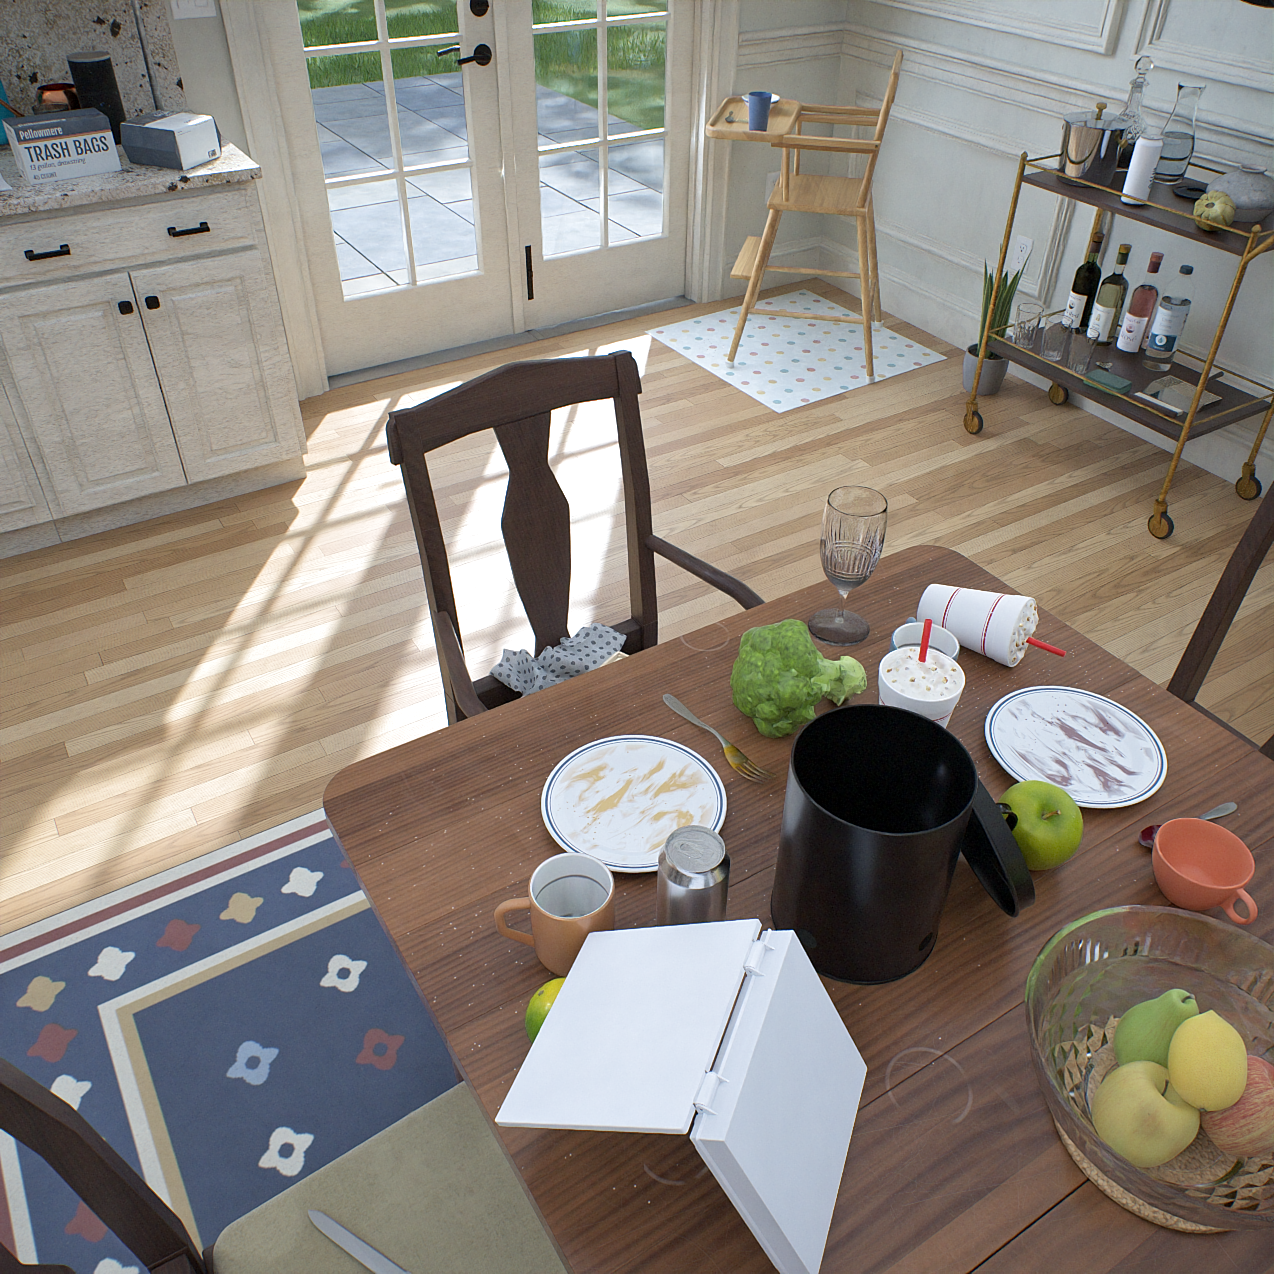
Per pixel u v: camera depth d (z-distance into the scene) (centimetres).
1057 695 140.6
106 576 292.6
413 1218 119.3
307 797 231.4
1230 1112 90.2
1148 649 273.4
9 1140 173.0
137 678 260.5
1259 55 293.3
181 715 250.7
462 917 114.6
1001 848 104.5
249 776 235.9
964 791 105.3
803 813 100.5
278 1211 119.7
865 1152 95.7
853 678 137.5
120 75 297.5
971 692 143.4
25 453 280.1
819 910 104.8
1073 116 299.7
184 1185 167.9
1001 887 117.1
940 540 310.8
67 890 211.8
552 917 102.8
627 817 124.7
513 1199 121.0
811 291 456.2
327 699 255.5
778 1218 83.0
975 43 366.8
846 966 107.6
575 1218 91.1
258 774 236.4
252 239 280.6
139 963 198.5
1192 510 324.9
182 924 205.3
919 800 113.3
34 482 285.0
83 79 272.7
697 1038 85.9
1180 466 345.3
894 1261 88.8
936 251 406.3
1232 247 268.3
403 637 273.8
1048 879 119.4
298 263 350.5
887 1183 93.6
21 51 283.4
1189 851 119.5
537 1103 88.7
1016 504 326.4
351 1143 173.2
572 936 104.0
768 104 350.6
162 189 261.5
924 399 379.7
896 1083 100.8
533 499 174.6
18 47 282.6
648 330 422.6
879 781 114.9
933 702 121.7
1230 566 168.5
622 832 122.9
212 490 320.2
